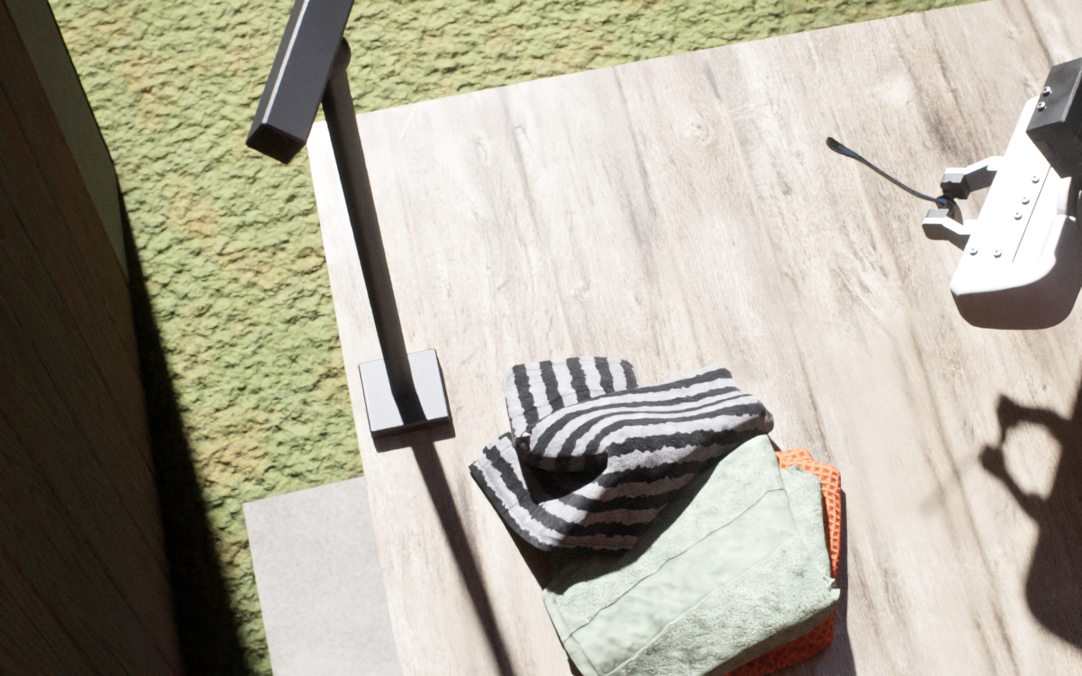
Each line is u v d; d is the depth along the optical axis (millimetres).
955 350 1422
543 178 1491
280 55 985
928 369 1415
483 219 1474
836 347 1423
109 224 2304
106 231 2266
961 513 1361
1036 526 1356
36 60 1989
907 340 1426
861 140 1510
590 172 1494
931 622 1323
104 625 1703
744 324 1432
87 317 1991
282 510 2212
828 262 1457
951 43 1556
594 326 1430
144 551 2031
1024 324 1252
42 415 1634
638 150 1504
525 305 1438
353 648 2135
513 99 1527
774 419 1395
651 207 1479
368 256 1207
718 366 1389
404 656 1310
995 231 1274
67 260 1938
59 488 1639
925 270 1454
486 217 1475
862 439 1388
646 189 1487
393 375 1353
